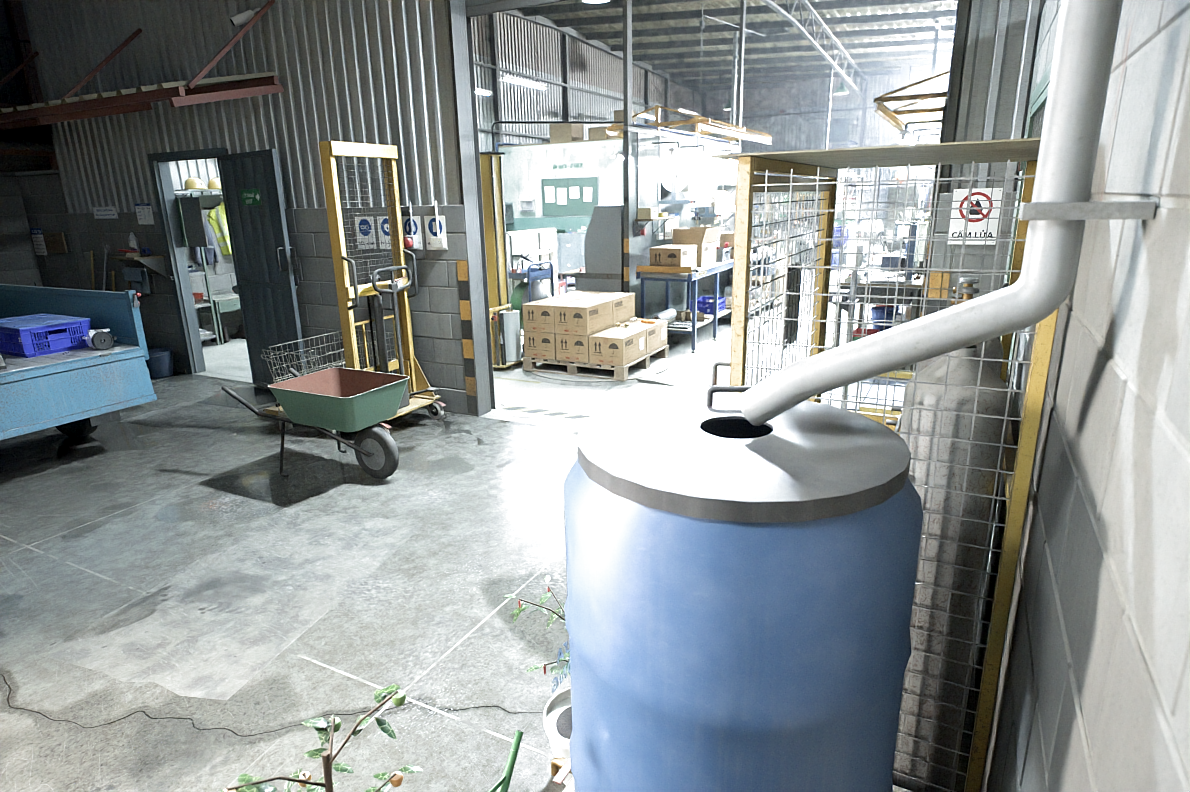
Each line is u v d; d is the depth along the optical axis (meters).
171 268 6.910
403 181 5.317
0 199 7.715
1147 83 0.920
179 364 7.266
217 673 2.557
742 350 1.634
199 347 7.231
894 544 0.959
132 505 4.031
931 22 15.865
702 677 0.971
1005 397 1.516
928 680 1.693
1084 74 0.811
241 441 5.084
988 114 3.487
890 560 0.961
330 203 4.638
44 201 7.685
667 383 6.317
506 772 1.848
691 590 0.941
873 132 21.905
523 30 14.455
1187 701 0.532
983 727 1.592
